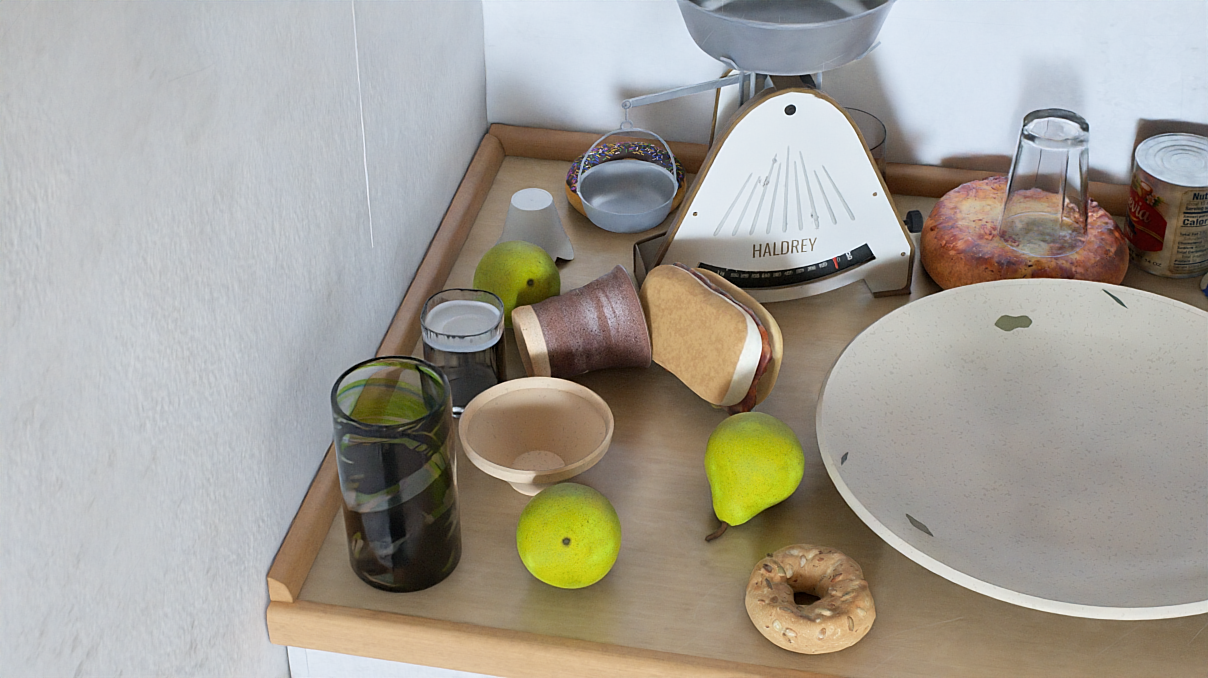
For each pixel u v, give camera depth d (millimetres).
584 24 1744
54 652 1035
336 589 1365
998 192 1673
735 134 1520
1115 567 1352
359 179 1460
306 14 1306
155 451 1138
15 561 980
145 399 1115
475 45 1746
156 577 1160
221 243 1203
